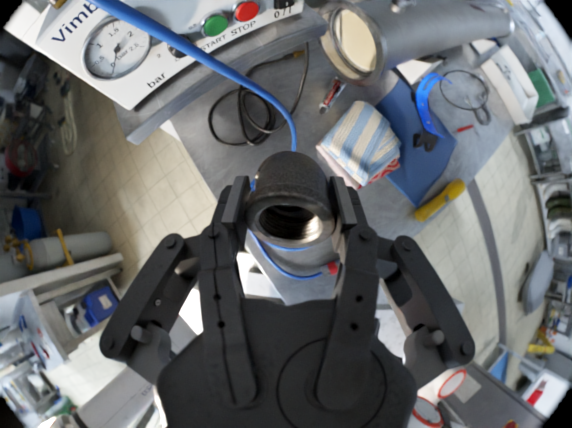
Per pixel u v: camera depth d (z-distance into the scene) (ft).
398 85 1.405
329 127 1.406
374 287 0.196
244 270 3.705
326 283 1.413
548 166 3.580
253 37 0.581
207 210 4.178
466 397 2.055
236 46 0.581
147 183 4.158
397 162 1.375
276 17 0.541
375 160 1.335
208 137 1.397
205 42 0.504
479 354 4.310
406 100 1.407
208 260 0.241
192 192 4.172
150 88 0.539
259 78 1.398
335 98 1.350
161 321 0.224
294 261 1.409
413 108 1.409
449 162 1.419
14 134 2.344
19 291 1.190
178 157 4.163
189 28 0.414
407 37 0.794
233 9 0.416
